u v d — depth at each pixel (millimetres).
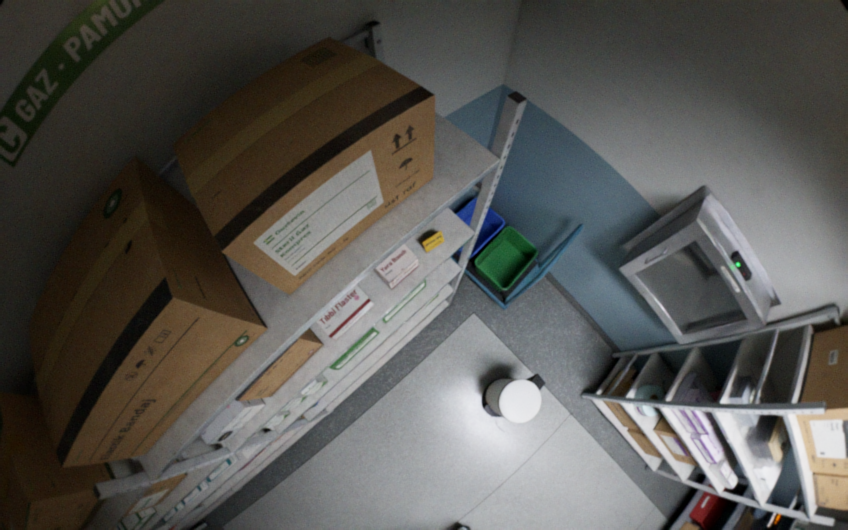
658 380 1530
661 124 744
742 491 1228
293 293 529
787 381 667
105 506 369
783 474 730
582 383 2039
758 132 426
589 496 1790
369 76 389
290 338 510
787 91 252
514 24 862
